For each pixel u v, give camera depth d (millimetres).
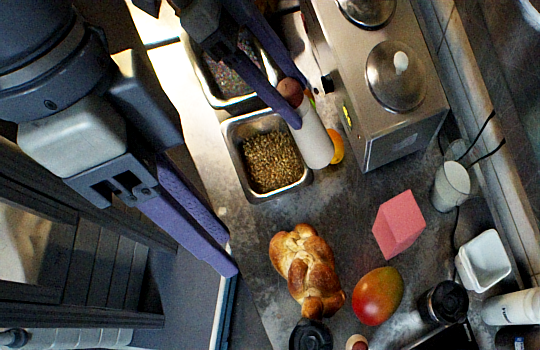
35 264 759
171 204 191
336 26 567
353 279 684
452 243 744
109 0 1364
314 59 687
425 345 652
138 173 158
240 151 608
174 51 615
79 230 855
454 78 697
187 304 1186
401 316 708
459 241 756
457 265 725
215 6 263
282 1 676
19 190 607
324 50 595
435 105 611
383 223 544
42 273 767
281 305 642
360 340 597
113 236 980
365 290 599
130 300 1096
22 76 119
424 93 597
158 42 611
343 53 568
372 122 575
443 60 708
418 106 599
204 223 259
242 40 619
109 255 974
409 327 711
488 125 653
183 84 616
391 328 700
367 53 580
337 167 688
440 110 612
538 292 558
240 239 628
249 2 275
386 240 574
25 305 647
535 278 702
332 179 683
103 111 140
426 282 728
